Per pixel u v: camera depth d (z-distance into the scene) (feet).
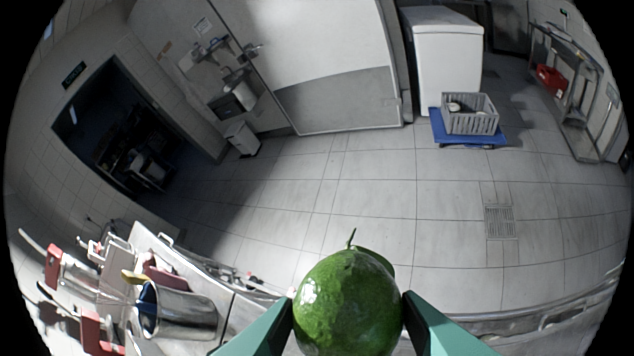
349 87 4.437
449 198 3.561
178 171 10.230
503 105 3.993
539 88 3.454
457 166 3.835
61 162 1.925
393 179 4.379
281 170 6.088
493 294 2.164
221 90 5.124
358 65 3.834
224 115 5.050
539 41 2.604
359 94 4.543
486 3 3.572
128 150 11.867
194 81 5.412
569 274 1.155
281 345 0.199
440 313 0.175
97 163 8.699
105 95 8.526
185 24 3.360
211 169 8.196
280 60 4.137
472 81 3.357
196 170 8.943
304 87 4.759
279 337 0.199
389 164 4.648
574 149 1.889
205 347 0.876
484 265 2.546
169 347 0.931
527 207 2.532
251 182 6.379
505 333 1.347
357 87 4.374
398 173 4.409
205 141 7.303
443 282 2.775
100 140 8.399
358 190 4.601
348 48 3.516
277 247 4.589
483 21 4.785
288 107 5.528
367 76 4.023
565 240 1.579
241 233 5.299
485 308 2.109
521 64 4.393
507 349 0.334
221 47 3.905
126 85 8.266
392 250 3.528
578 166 1.788
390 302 0.209
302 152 6.171
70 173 2.299
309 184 5.307
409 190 4.065
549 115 2.902
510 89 4.124
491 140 3.241
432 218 3.517
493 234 3.008
